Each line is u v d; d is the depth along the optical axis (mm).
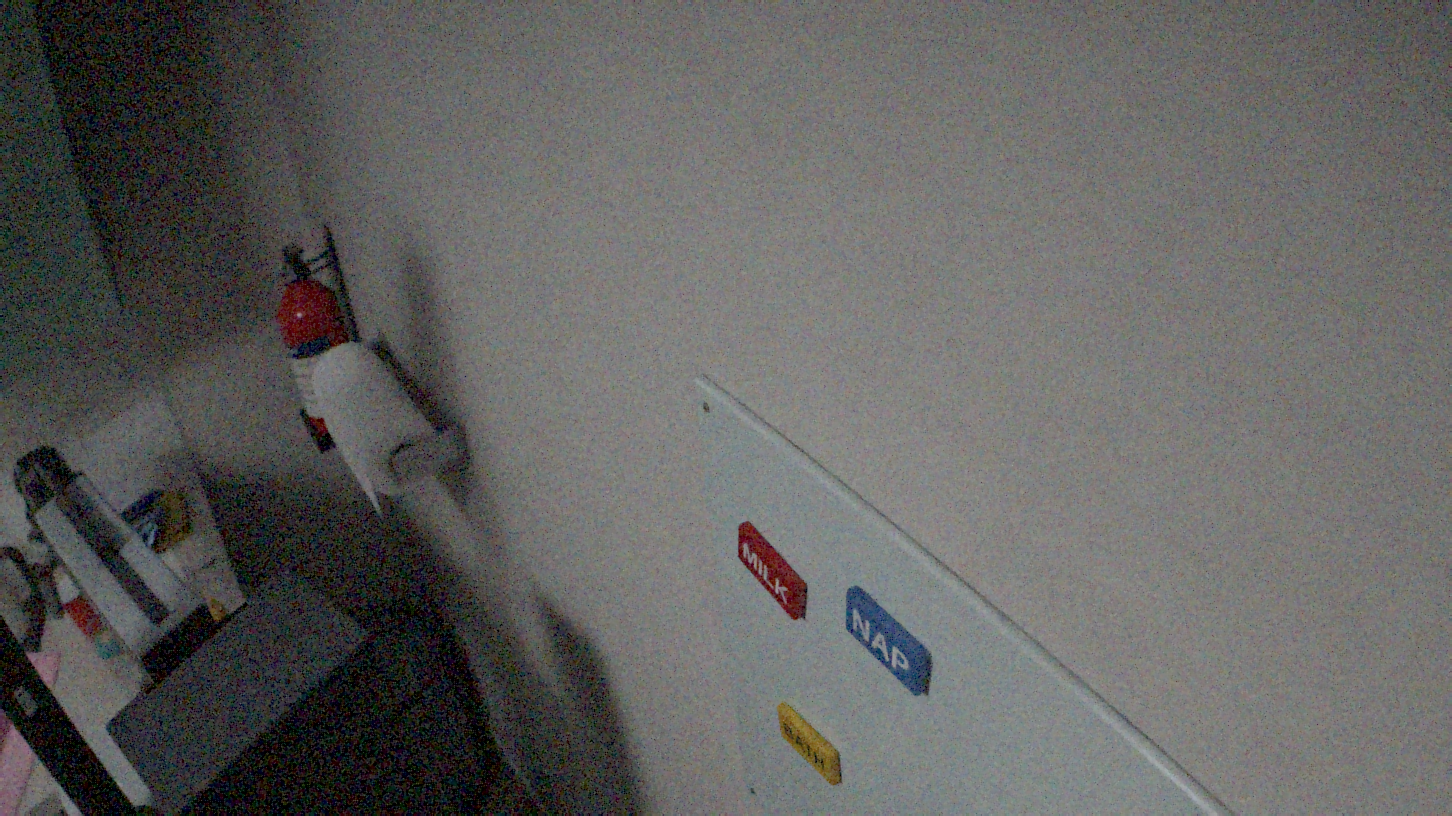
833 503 567
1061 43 294
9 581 1396
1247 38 242
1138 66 278
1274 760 404
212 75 1221
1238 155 271
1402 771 349
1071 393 391
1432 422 270
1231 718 413
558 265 725
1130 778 477
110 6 996
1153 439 370
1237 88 256
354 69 912
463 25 638
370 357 1310
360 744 924
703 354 615
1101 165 315
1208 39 252
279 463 1829
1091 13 277
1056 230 349
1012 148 341
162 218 1336
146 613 935
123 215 1277
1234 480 349
